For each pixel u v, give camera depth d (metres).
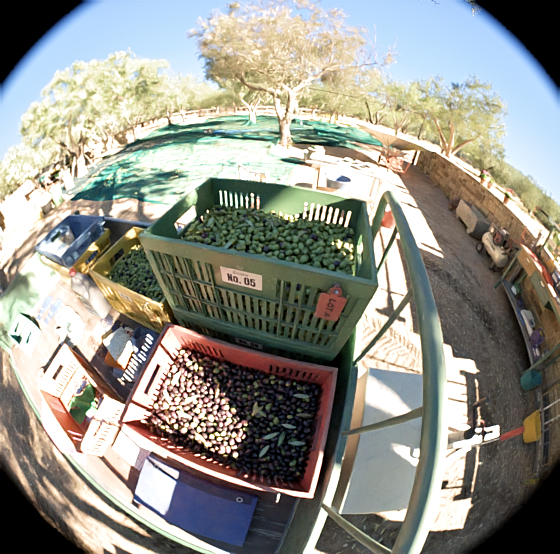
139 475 0.414
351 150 6.702
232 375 0.644
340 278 0.362
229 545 0.264
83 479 0.489
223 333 0.654
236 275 0.440
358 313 0.414
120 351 0.703
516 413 0.807
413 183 4.835
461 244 2.828
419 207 3.615
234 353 0.588
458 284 2.109
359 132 11.260
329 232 0.614
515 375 1.122
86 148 7.693
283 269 0.383
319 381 0.603
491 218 2.741
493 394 1.068
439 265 2.340
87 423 0.481
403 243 0.360
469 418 0.986
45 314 0.804
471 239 3.044
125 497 0.314
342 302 0.379
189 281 0.504
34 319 0.751
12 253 2.104
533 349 1.069
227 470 0.377
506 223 2.274
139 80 3.735
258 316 0.524
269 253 0.531
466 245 2.836
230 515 0.351
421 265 0.297
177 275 0.497
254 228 0.617
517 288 1.659
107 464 0.395
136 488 0.347
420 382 0.604
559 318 0.696
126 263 0.887
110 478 0.353
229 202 0.713
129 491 0.343
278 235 0.610
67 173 4.127
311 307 0.451
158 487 0.376
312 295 0.424
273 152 5.247
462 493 0.494
